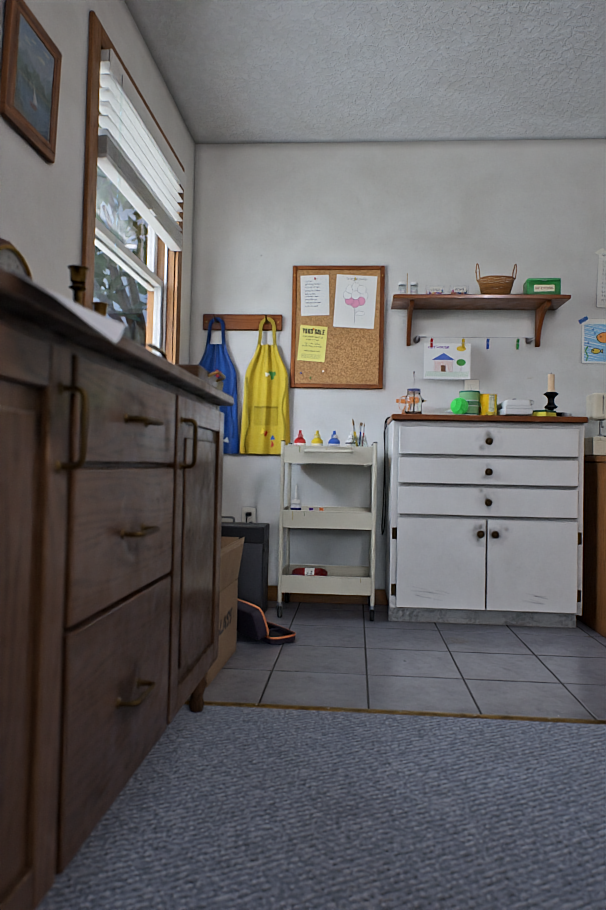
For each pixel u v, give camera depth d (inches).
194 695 68.59
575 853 44.81
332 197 127.33
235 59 102.08
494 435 107.59
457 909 38.85
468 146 125.75
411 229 126.07
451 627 107.86
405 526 108.18
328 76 106.01
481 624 110.41
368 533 125.00
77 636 33.79
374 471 110.83
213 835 46.03
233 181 128.80
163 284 116.01
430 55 100.04
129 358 40.15
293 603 123.91
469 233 125.26
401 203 126.35
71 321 30.67
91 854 43.49
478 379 124.36
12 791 27.78
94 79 78.66
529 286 116.90
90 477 35.05
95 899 39.04
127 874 41.47
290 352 127.04
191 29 95.24
